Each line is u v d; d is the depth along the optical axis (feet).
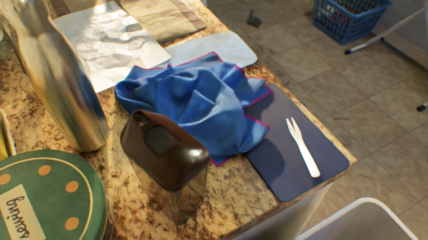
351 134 5.511
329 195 4.750
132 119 1.115
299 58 6.860
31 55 1.123
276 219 1.640
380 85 6.330
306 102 6.003
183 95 1.802
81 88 1.298
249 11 8.077
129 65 2.044
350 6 7.814
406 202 4.683
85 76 1.309
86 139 1.495
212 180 1.522
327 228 1.657
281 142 1.656
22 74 2.004
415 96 6.136
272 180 1.509
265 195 1.473
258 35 7.398
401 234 1.594
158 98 1.739
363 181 4.908
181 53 2.132
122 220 1.388
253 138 1.635
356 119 5.737
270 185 1.492
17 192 1.237
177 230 1.362
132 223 1.380
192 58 2.099
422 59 6.670
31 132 1.701
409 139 5.450
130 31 2.284
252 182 1.517
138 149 1.097
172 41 2.241
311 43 7.217
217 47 2.178
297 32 7.494
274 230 1.808
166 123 1.163
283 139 1.669
